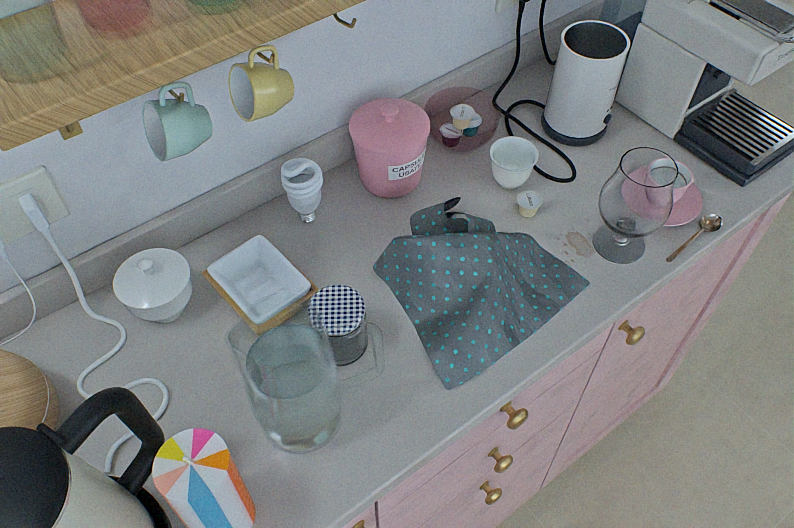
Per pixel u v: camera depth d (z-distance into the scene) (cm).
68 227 86.0
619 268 95.5
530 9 114.8
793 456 170.8
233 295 86.8
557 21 120.1
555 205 102.5
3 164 75.5
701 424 175.8
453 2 102.4
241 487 68.7
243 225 100.3
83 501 57.7
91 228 88.3
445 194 103.9
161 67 62.1
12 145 58.3
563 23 120.2
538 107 115.7
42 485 55.0
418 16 99.8
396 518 96.7
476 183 105.2
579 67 99.0
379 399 83.6
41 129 58.9
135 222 92.0
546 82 119.6
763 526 160.8
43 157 77.9
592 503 163.8
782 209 219.3
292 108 96.2
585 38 104.9
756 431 174.7
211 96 86.5
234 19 65.8
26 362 78.7
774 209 117.8
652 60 105.4
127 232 91.7
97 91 59.8
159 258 87.3
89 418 60.2
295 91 94.5
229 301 87.8
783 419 176.6
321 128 102.3
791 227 214.9
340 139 103.8
